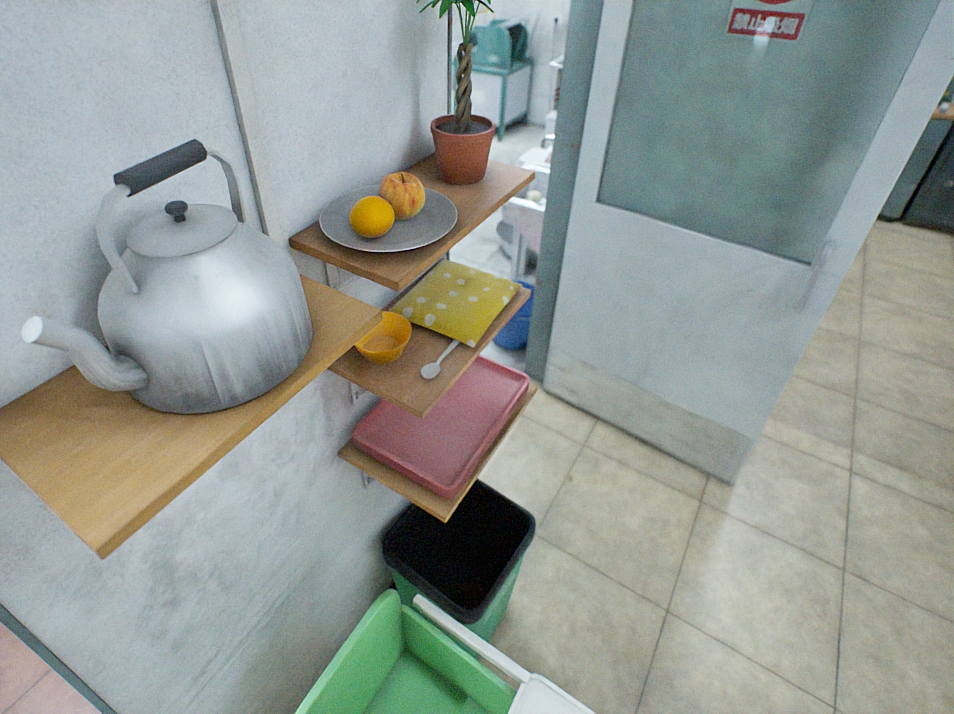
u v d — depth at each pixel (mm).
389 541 1554
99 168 589
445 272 1221
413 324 1127
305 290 749
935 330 3032
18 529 647
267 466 1017
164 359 525
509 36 5173
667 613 1859
